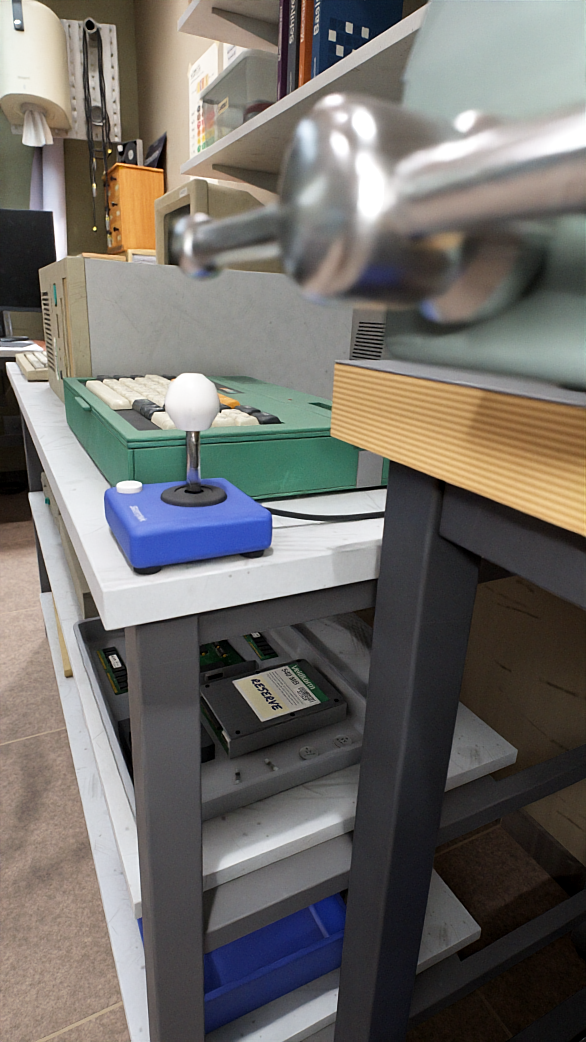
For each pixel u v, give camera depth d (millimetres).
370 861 381
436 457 241
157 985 450
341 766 608
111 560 345
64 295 727
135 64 2662
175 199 1241
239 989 617
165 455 410
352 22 912
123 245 2426
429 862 382
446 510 284
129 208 2394
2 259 2242
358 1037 427
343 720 685
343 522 425
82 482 492
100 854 825
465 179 70
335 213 85
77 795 1110
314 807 568
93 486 483
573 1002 654
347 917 421
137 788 413
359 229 84
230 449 431
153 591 322
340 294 94
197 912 444
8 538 2290
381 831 364
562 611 919
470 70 110
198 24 1311
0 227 2206
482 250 96
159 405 518
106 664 769
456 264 94
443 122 89
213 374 789
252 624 394
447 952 725
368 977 402
